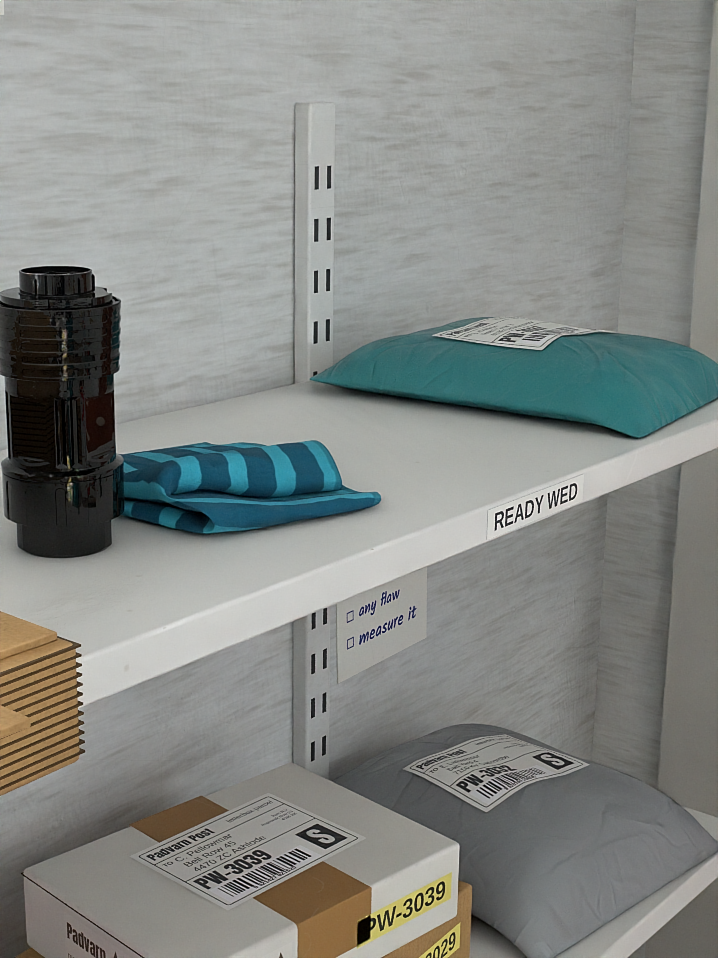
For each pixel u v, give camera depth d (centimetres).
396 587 109.4
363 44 96.1
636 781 98.7
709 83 115.8
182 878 75.9
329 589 60.1
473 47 105.4
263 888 75.1
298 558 60.6
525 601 124.7
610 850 92.0
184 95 84.7
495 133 109.4
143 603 55.2
